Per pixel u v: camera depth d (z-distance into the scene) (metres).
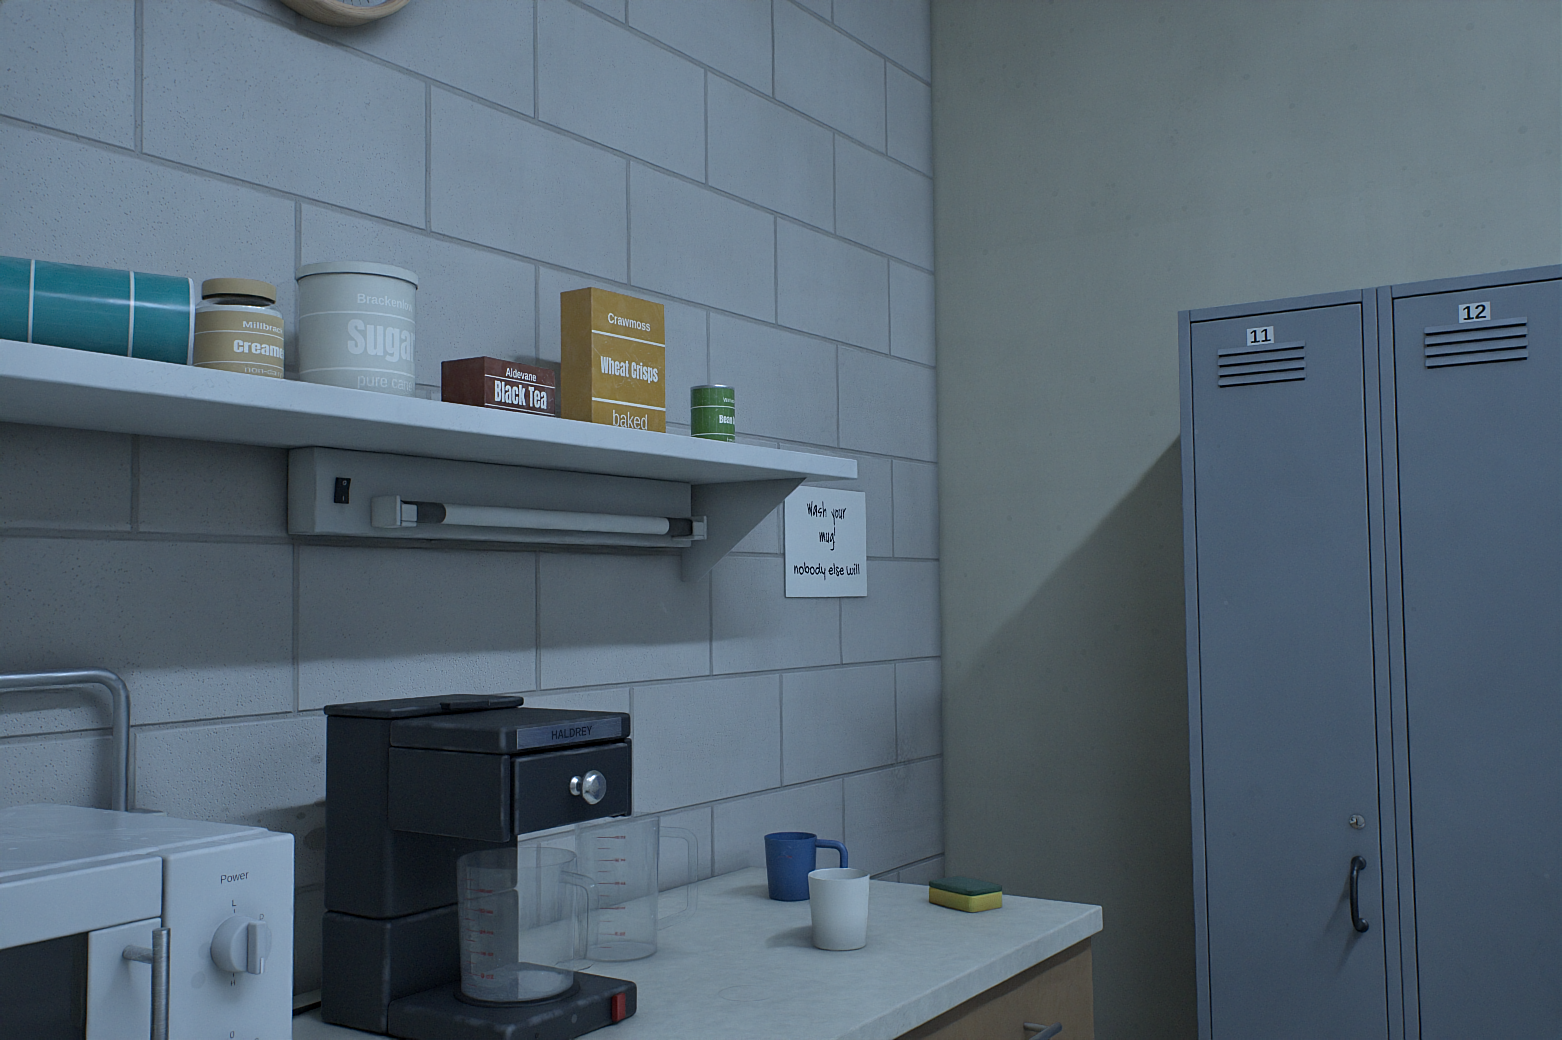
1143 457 2.817
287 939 1.139
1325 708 2.179
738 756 2.426
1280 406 2.232
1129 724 2.812
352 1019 1.532
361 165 1.811
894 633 2.882
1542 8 2.465
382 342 1.583
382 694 1.804
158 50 1.586
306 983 1.695
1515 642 2.042
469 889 1.497
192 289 1.355
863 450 2.810
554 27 2.119
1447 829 2.081
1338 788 2.164
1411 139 2.570
